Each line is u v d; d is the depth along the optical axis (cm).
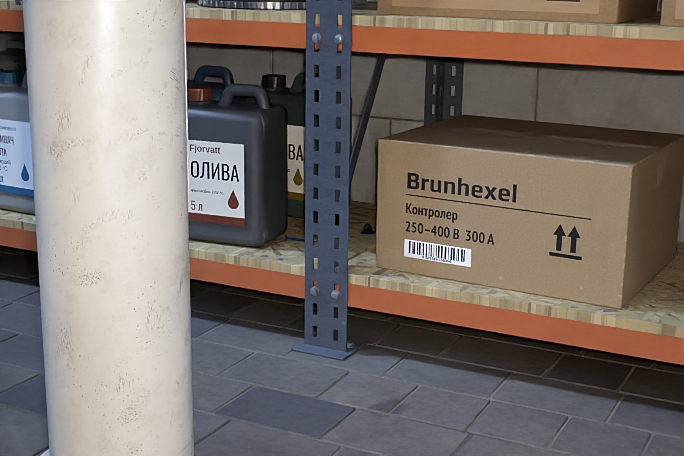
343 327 178.6
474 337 188.5
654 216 170.7
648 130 200.1
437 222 172.6
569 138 177.4
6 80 213.5
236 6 178.4
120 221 102.2
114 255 102.8
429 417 155.5
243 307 202.8
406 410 157.8
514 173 164.2
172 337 108.5
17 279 217.8
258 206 188.2
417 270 176.4
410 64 219.2
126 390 106.5
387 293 173.7
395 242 177.4
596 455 144.4
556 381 169.8
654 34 145.9
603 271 160.3
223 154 187.5
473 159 167.1
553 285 164.8
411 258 176.5
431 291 170.0
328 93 170.3
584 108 204.8
